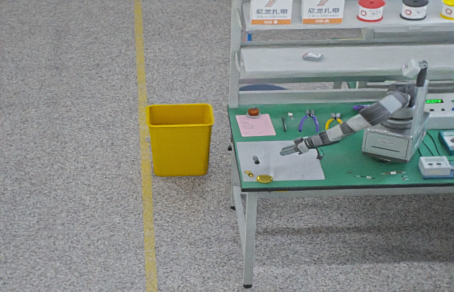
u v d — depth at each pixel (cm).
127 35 774.8
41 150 646.0
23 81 716.5
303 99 549.4
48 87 710.2
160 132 597.9
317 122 536.5
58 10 807.8
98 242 571.2
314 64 510.8
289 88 712.3
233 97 544.5
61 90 707.0
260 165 505.0
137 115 681.3
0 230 579.3
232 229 581.8
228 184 617.7
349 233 579.9
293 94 546.8
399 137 490.4
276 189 491.4
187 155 612.1
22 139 656.1
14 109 685.9
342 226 585.1
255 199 498.9
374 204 602.6
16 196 605.8
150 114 615.3
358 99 551.6
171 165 617.1
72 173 625.7
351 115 544.6
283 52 520.8
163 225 584.3
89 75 724.5
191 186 615.7
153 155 612.2
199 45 762.9
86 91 706.3
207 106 614.3
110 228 581.6
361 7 490.3
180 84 715.5
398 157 498.2
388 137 492.3
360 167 504.8
